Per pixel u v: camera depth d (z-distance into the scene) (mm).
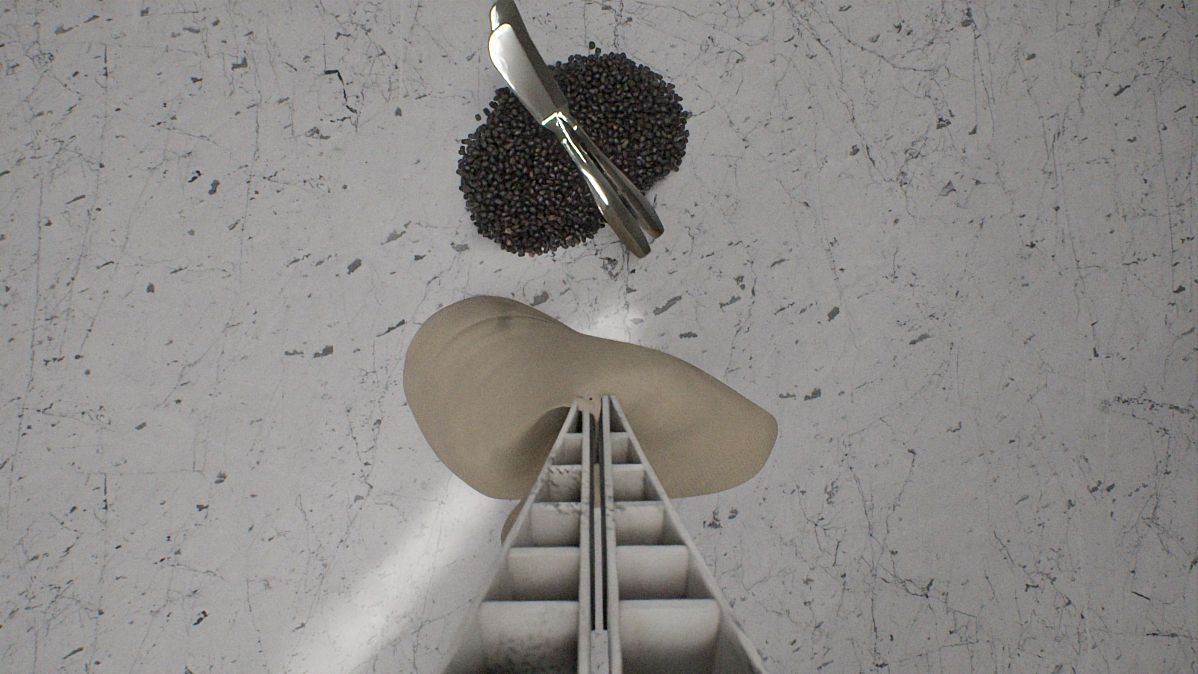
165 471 400
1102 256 479
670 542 132
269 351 413
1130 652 449
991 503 450
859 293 457
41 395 398
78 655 385
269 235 421
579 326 435
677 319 442
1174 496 464
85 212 411
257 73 432
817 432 443
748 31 470
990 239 471
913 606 437
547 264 437
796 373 446
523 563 122
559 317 434
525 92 360
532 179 393
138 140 419
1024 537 450
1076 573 451
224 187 422
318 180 428
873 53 478
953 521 446
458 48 447
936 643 436
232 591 396
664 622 110
